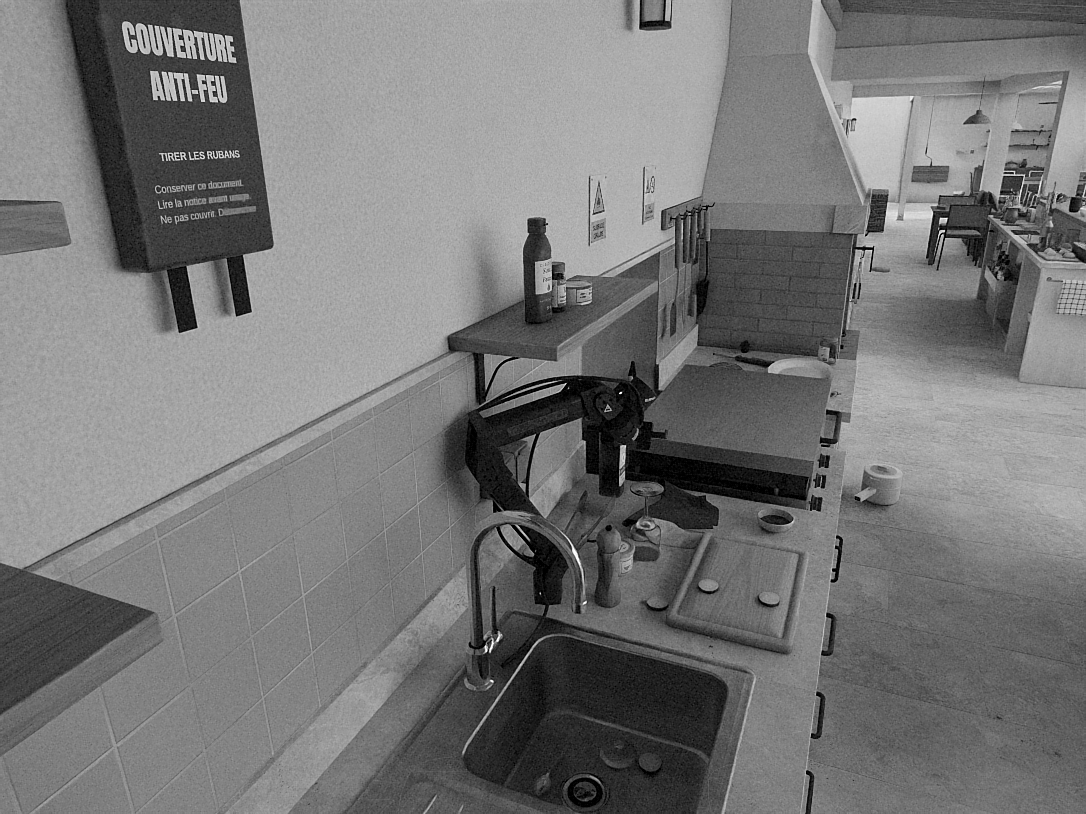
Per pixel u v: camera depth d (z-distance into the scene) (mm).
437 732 1205
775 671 1330
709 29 2931
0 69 627
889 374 5784
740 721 1214
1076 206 6489
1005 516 3655
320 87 980
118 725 802
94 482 752
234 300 860
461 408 1422
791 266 3087
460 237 1360
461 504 1470
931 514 3686
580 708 1465
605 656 1410
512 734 1336
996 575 3177
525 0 1480
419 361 1283
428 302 1287
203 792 928
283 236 952
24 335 672
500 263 1520
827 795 2145
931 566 3251
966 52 8229
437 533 1395
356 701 1194
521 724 1370
